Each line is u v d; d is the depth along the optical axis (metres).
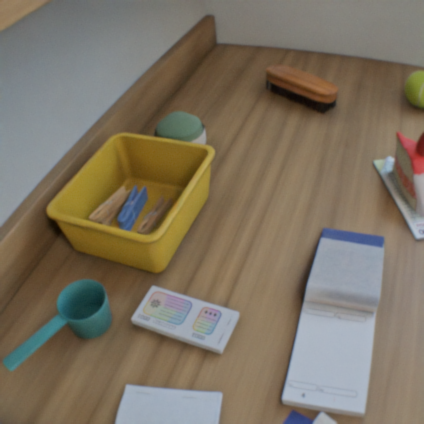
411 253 0.536
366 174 0.653
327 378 0.425
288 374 0.433
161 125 0.678
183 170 0.637
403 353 0.439
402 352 0.440
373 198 0.614
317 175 0.660
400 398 0.403
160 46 0.844
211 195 0.648
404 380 0.417
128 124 0.745
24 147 0.554
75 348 0.481
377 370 0.430
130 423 0.405
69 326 0.478
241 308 0.504
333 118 0.769
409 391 0.407
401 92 0.823
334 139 0.723
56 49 0.571
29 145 0.562
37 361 0.471
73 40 0.600
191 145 0.609
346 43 0.945
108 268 0.564
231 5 0.981
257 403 0.420
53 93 0.586
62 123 0.618
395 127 0.737
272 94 0.844
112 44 0.693
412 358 0.433
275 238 0.577
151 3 0.777
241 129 0.764
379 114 0.769
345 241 0.555
